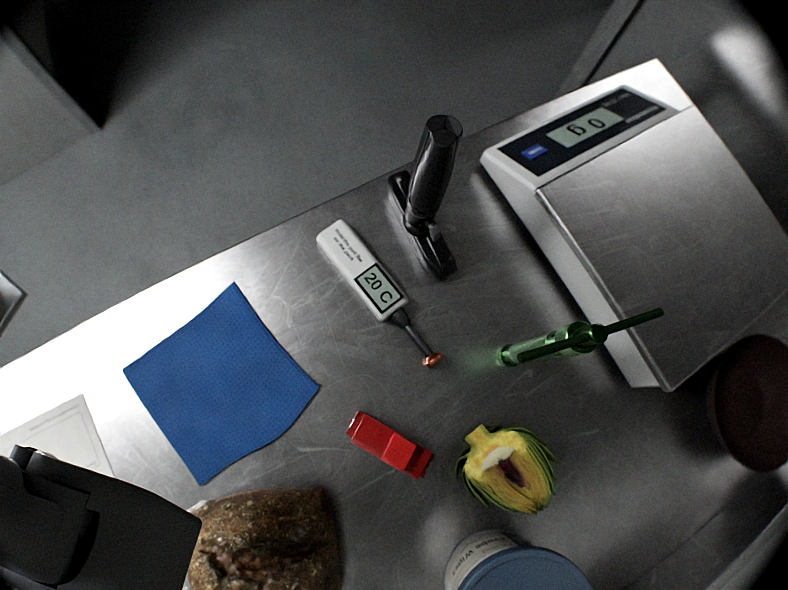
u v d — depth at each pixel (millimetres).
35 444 459
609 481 478
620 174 464
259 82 1622
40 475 216
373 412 487
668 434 492
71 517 211
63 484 220
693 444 490
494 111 1631
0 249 1428
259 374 485
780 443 464
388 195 533
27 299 1390
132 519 234
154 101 1589
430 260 496
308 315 509
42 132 1399
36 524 191
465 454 452
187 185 1510
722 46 573
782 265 449
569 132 519
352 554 451
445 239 539
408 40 1697
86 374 482
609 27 762
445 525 461
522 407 494
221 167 1531
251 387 481
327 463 472
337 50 1671
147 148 1540
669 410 499
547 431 489
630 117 517
